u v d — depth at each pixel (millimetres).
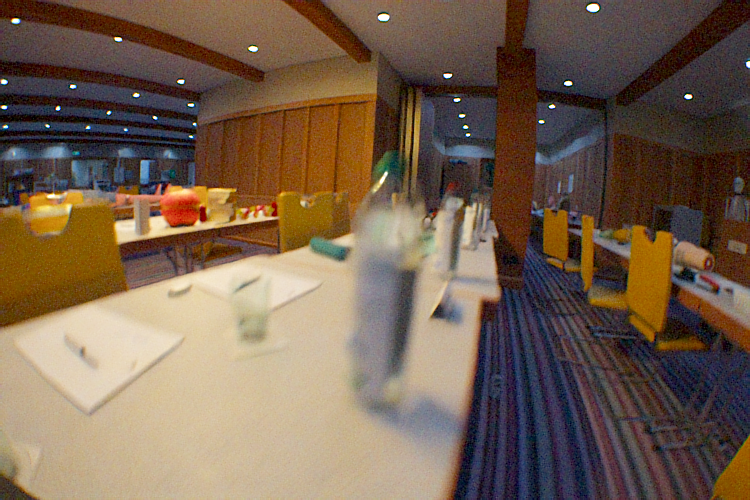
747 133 1366
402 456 245
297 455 237
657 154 2840
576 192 4961
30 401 163
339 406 319
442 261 841
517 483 758
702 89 1693
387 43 3041
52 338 291
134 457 177
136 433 207
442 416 305
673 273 958
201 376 334
